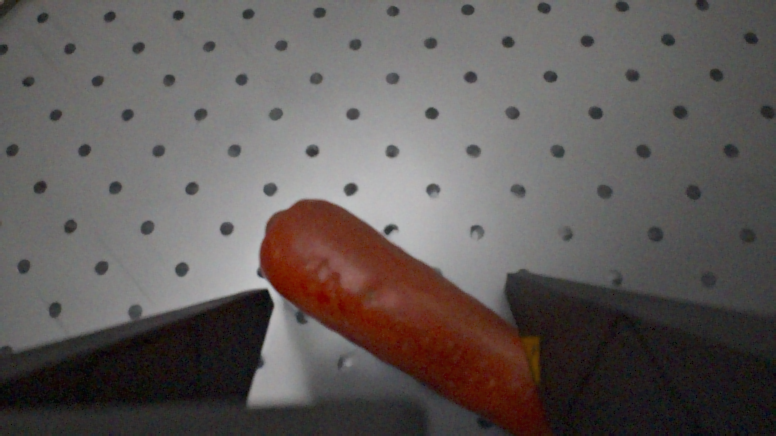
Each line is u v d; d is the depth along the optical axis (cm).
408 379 14.0
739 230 14.5
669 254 14.5
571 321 7.9
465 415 13.7
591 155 15.4
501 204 15.2
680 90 15.8
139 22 18.0
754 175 14.9
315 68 17.0
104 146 16.7
